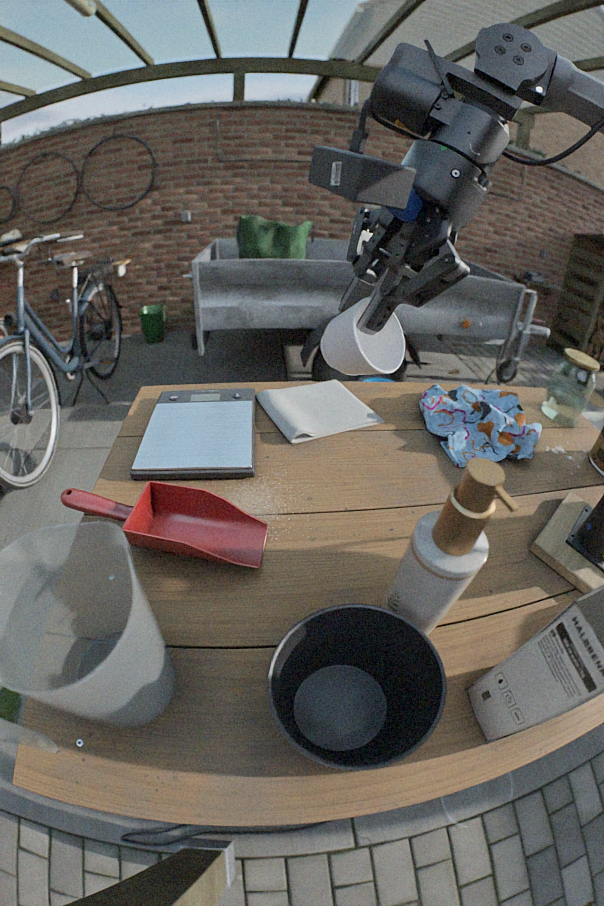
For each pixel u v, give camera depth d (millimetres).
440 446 549
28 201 2228
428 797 184
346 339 289
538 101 162
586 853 341
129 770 195
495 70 147
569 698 143
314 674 277
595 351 3105
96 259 2697
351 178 192
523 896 299
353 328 280
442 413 583
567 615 161
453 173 207
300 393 641
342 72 1936
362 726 238
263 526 401
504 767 193
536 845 435
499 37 126
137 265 2798
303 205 2633
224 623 317
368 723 239
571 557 350
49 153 1982
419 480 486
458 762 205
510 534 406
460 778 193
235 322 1901
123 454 508
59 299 2858
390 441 554
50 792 159
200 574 360
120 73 1732
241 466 467
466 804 609
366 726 237
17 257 1190
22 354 2903
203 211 2584
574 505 420
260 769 210
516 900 295
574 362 554
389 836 564
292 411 587
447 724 235
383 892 420
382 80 190
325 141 2292
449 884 406
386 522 425
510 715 194
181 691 259
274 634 311
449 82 190
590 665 135
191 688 263
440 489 472
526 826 501
